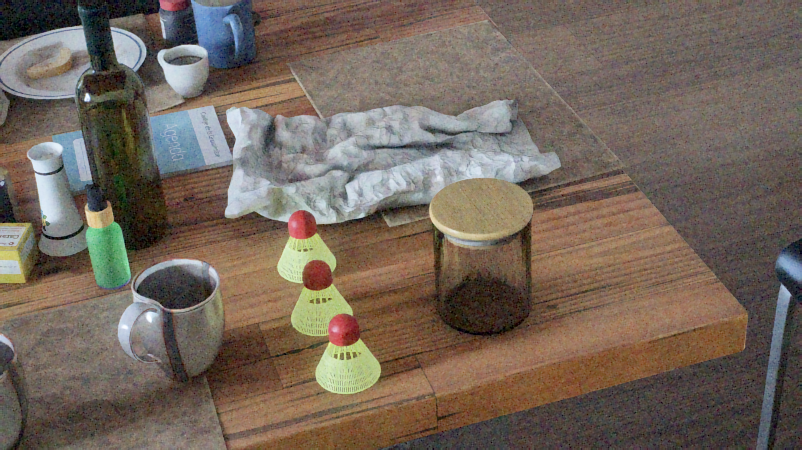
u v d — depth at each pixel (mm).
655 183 3029
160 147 1785
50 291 1558
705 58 3463
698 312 1463
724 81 3367
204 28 1923
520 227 1386
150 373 1432
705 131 3188
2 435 1309
